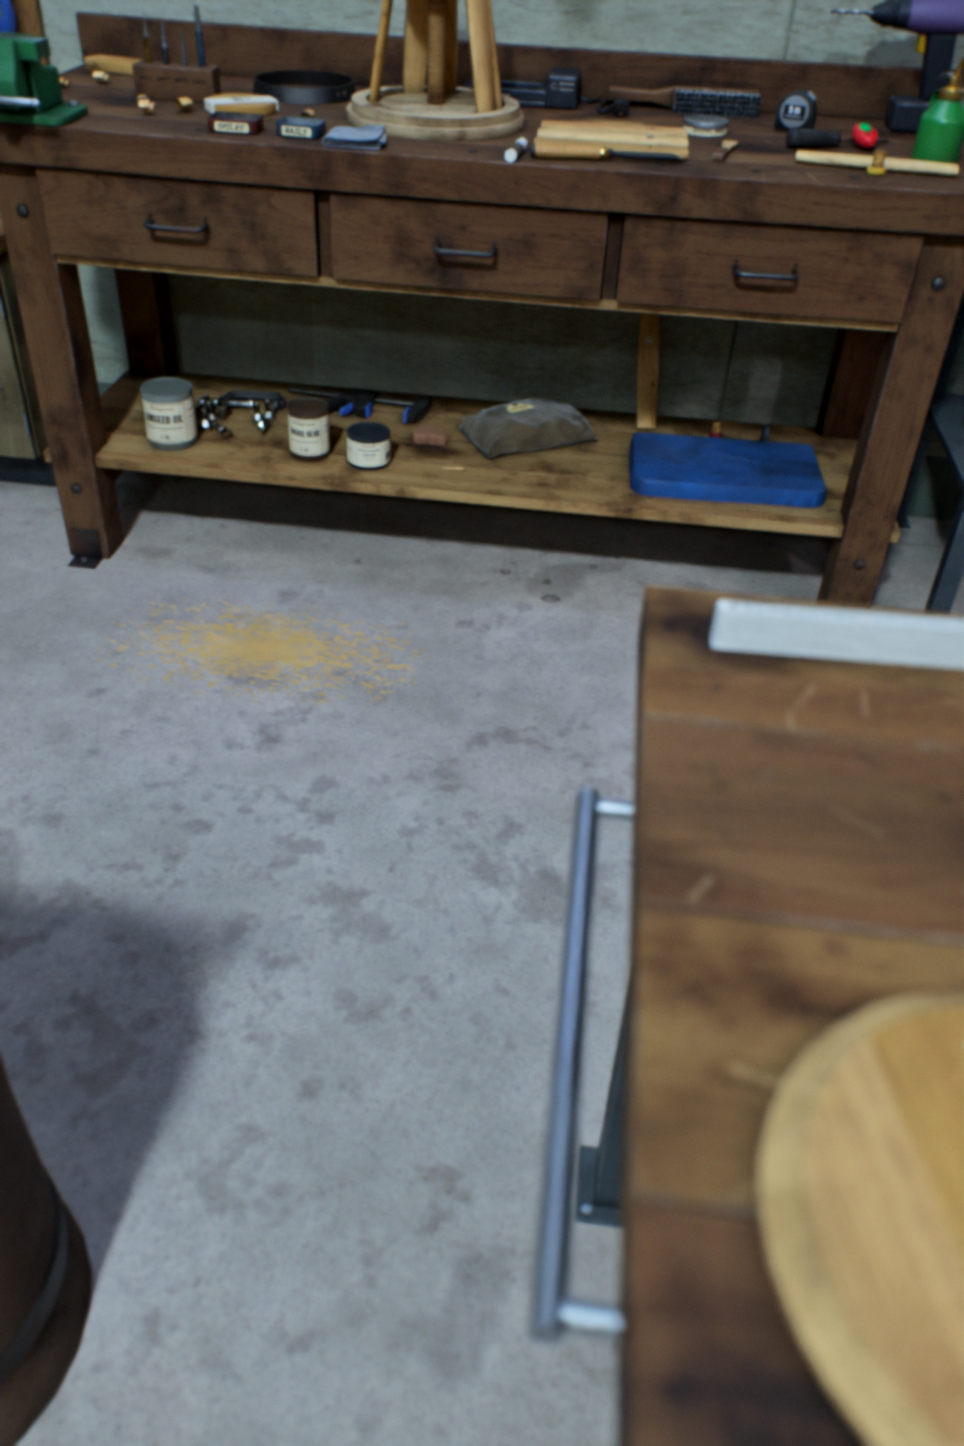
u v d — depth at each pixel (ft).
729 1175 1.813
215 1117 4.839
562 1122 2.214
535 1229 4.509
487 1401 4.017
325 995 5.362
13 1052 5.055
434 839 6.221
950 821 2.497
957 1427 1.475
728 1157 1.838
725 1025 2.042
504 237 6.680
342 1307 4.246
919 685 2.902
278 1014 5.266
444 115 6.778
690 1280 1.679
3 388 8.574
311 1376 4.058
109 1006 5.267
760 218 6.412
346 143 6.500
